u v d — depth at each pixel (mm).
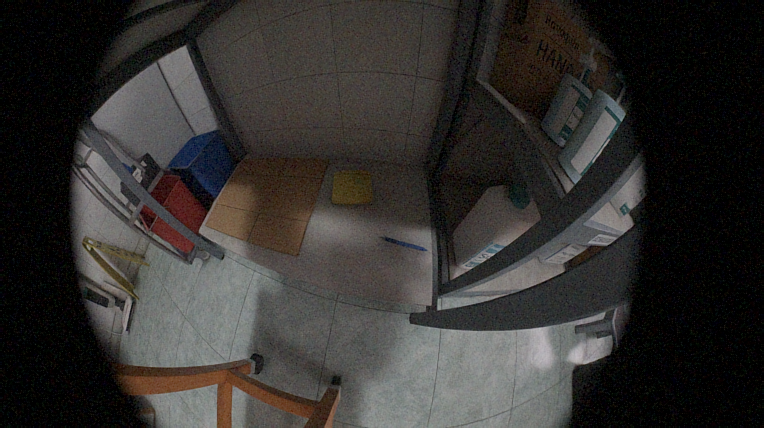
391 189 511
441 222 502
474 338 383
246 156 684
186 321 394
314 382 353
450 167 583
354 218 460
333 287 358
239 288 523
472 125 424
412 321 418
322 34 317
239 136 661
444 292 360
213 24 236
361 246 413
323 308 497
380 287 354
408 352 400
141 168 207
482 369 311
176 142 539
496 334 367
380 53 342
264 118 567
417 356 388
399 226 439
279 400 197
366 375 368
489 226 276
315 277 373
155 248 593
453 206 531
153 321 322
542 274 331
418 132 509
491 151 465
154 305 377
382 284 357
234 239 434
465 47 226
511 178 514
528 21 92
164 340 294
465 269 405
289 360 390
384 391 333
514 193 219
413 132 514
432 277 371
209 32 254
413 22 258
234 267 572
